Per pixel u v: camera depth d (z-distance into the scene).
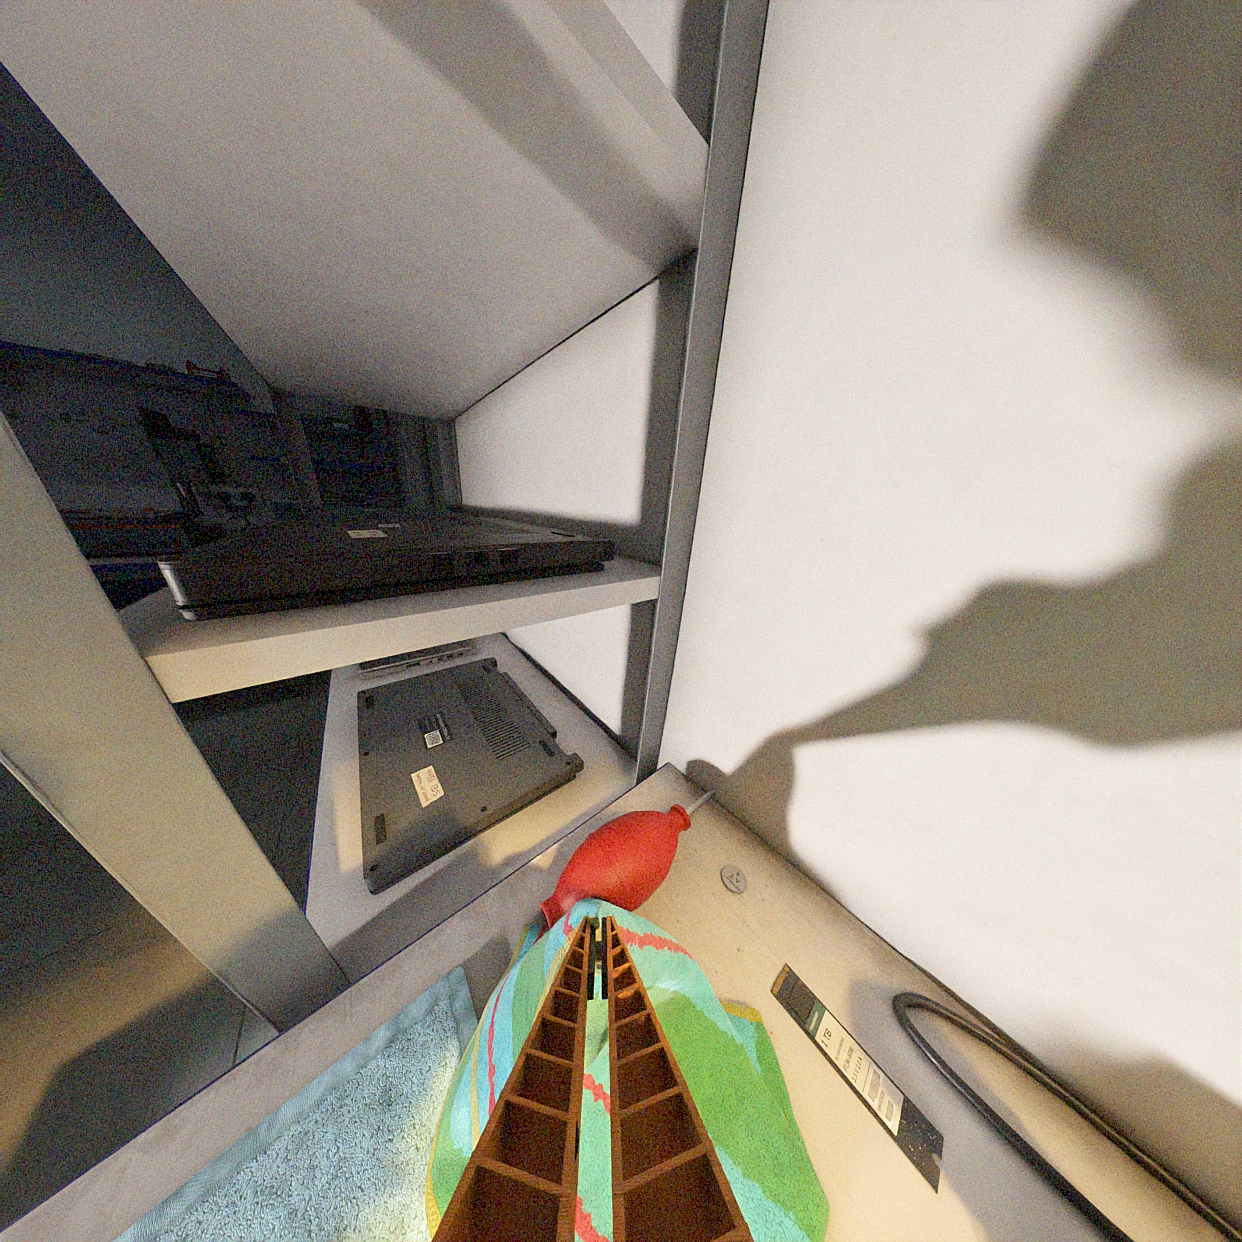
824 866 0.232
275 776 1.087
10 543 0.075
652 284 0.253
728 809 0.299
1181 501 0.102
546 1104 0.057
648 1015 0.071
